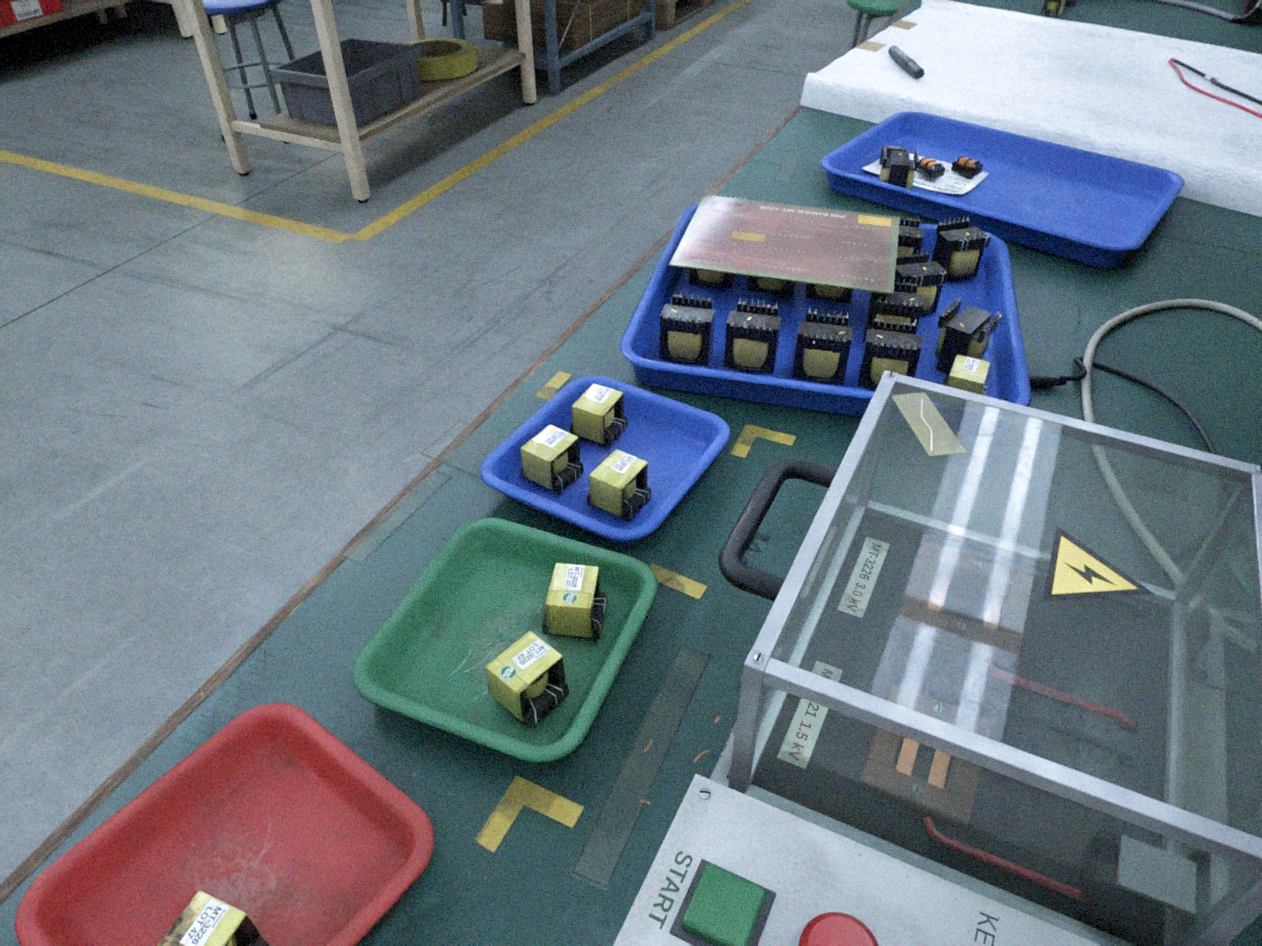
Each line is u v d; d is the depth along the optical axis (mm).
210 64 2672
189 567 1575
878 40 1365
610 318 793
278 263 2450
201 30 2609
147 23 4425
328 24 2405
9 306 2275
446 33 4246
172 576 1558
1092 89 1190
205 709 480
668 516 597
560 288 2343
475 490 617
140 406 1942
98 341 2145
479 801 440
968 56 1304
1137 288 839
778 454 648
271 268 2428
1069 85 1202
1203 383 719
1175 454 422
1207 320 795
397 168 2966
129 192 2823
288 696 487
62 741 1304
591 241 2553
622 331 776
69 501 1706
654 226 2629
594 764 456
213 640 1450
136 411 1928
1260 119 1110
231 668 501
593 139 3170
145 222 2653
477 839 425
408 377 2028
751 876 334
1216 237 924
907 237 811
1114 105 1141
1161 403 697
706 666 503
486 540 559
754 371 724
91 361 2078
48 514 1678
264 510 1688
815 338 677
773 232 800
